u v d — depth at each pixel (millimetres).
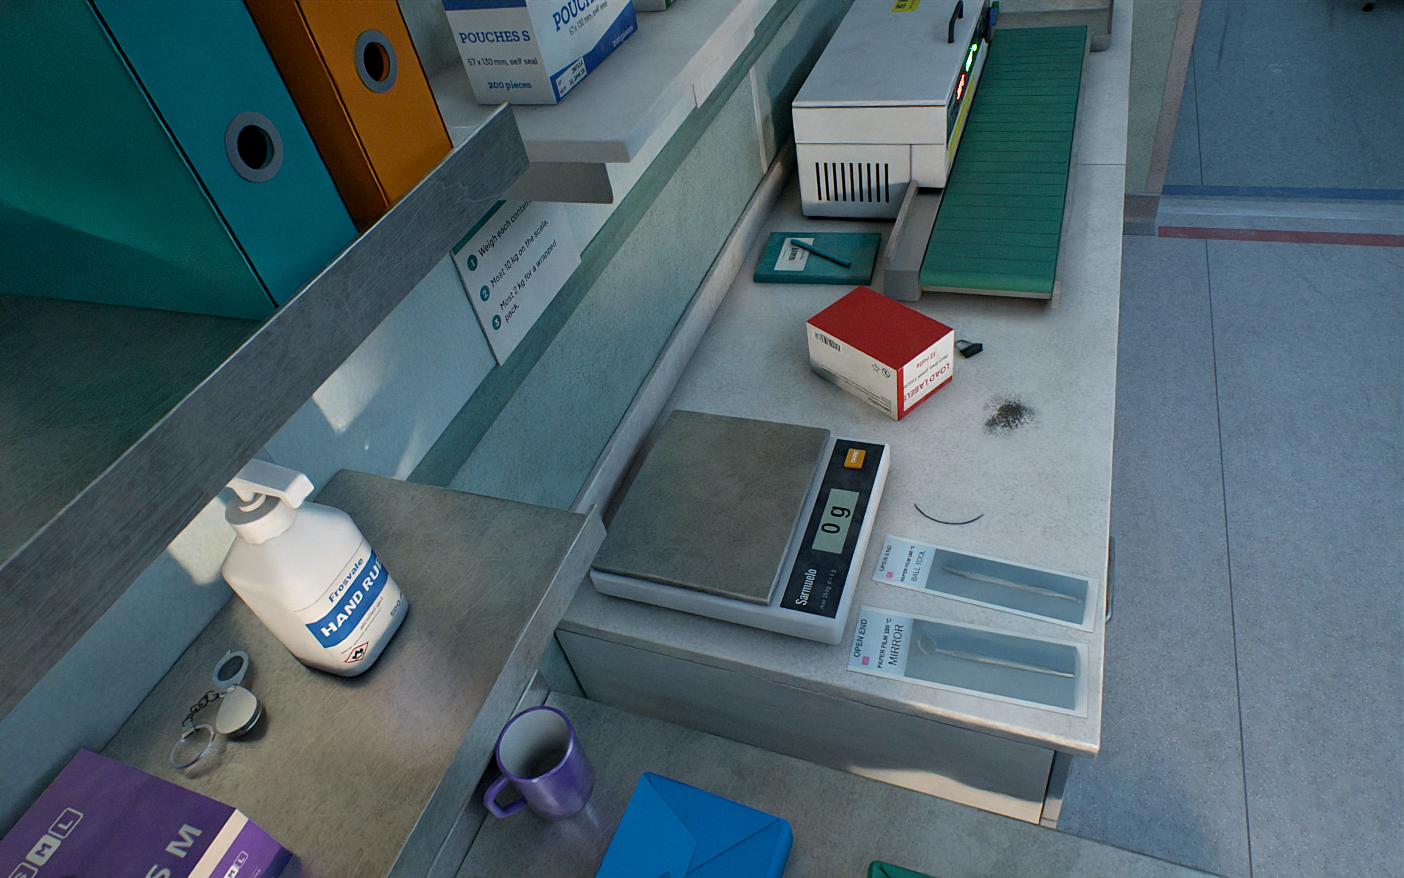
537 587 625
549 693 1017
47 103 294
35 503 280
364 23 355
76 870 457
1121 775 1689
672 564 1060
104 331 356
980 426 1235
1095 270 1449
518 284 983
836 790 877
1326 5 3973
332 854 507
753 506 1106
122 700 606
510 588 629
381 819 517
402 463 847
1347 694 1728
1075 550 1058
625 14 788
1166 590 1961
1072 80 1804
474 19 685
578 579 647
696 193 1440
